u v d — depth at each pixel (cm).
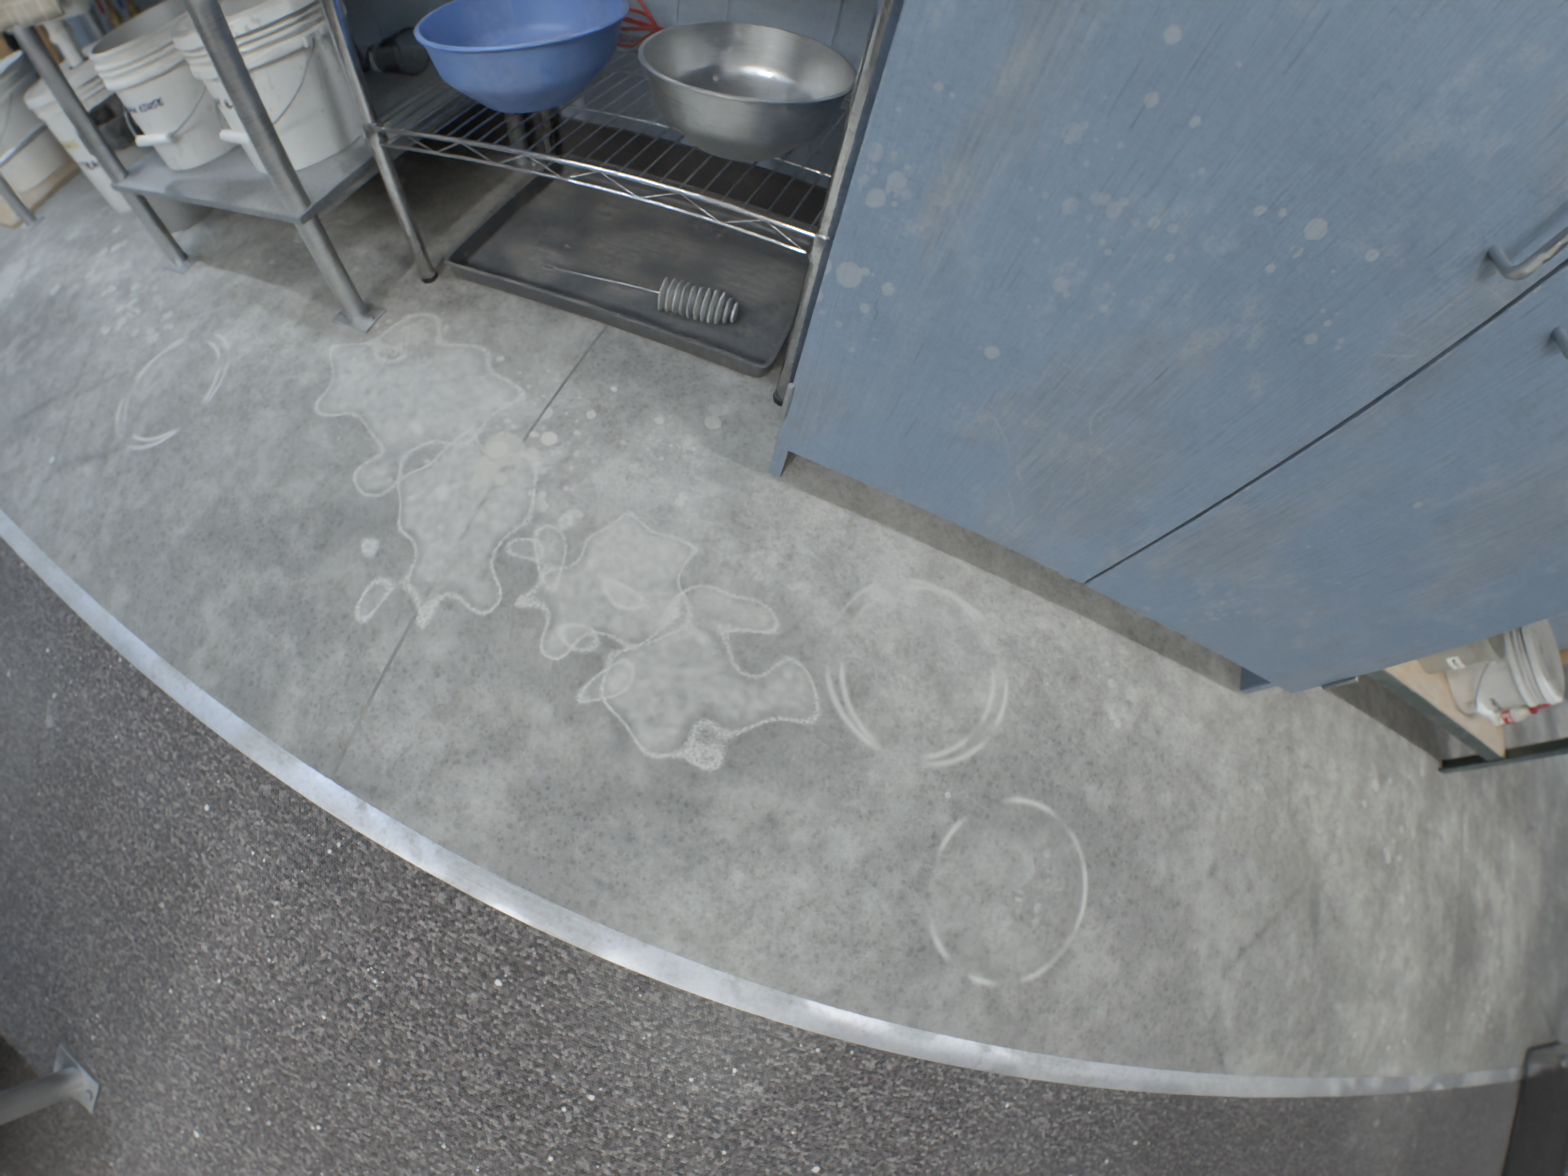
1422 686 68.2
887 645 72.7
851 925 60.2
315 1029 45.9
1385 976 64.4
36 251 75.1
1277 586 52.8
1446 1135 51.8
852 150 45.4
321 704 59.0
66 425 63.3
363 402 73.6
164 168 59.0
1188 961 62.8
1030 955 61.2
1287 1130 53.5
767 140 52.8
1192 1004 60.5
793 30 66.3
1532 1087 52.1
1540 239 14.8
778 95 61.7
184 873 48.2
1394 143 17.2
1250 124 21.3
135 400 67.4
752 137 52.1
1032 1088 55.0
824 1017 55.8
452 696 62.3
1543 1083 49.9
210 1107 38.5
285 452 69.0
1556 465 23.2
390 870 54.3
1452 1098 55.1
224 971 45.5
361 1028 47.2
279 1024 45.0
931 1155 50.9
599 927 56.2
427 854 55.5
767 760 65.6
